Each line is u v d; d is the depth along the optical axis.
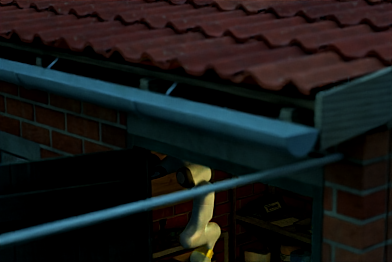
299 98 2.245
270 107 2.685
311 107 2.221
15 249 3.018
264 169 2.737
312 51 2.532
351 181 2.495
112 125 3.265
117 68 2.764
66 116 3.464
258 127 2.264
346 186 2.514
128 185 3.164
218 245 6.154
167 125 3.036
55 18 3.262
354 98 2.213
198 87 2.765
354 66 2.298
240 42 2.735
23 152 3.750
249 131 2.141
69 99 3.430
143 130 3.136
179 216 5.846
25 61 3.609
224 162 2.859
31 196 2.984
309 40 2.574
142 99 2.585
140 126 3.144
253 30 2.796
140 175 3.241
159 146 3.084
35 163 2.989
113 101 2.515
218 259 6.178
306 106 2.232
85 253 3.157
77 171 3.074
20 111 3.706
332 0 3.251
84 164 3.082
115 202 3.151
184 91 2.728
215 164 2.892
